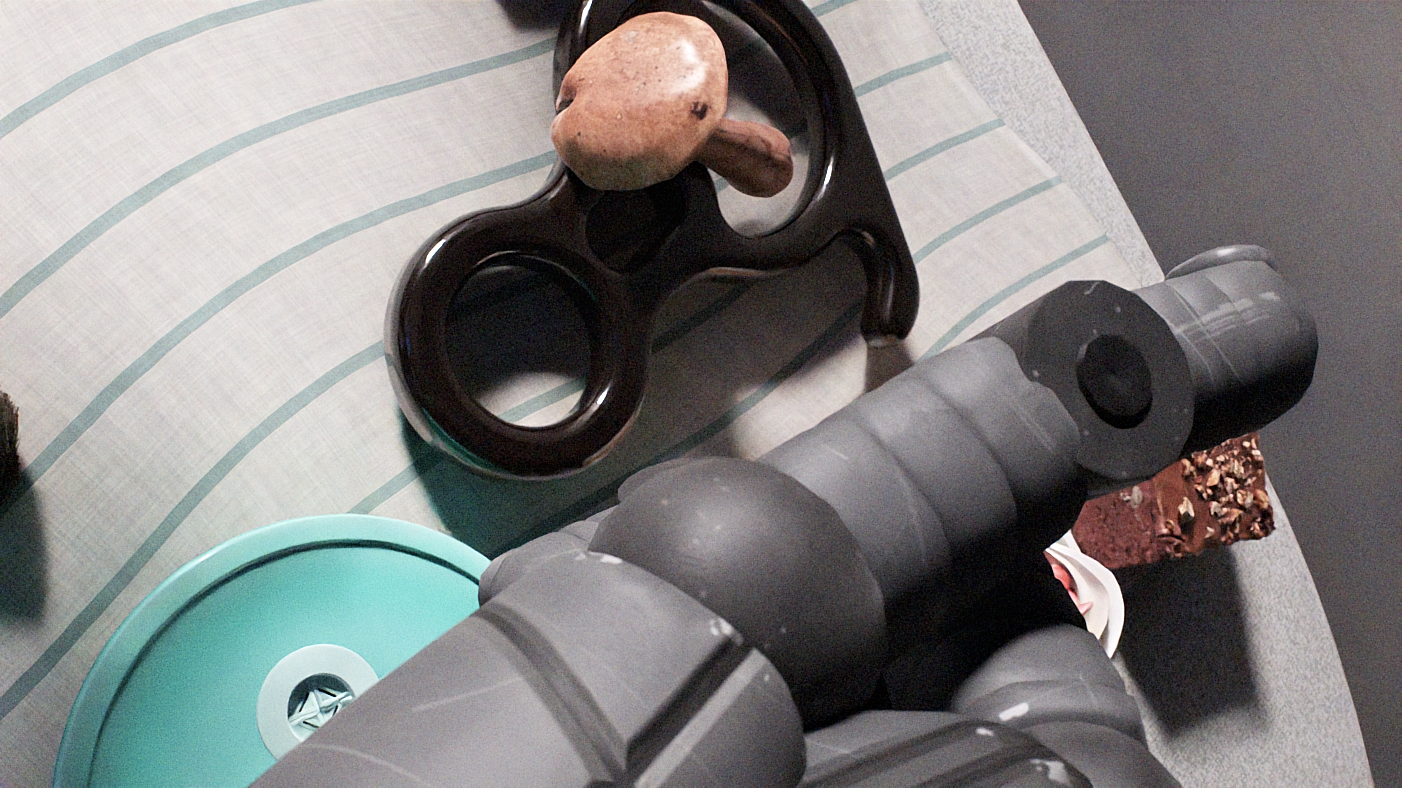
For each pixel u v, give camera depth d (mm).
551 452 245
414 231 254
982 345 83
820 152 302
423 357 234
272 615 204
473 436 237
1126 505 330
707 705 63
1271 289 94
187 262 227
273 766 63
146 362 220
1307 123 429
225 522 223
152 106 228
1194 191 472
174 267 226
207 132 233
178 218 228
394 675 66
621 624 65
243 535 204
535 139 273
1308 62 418
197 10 236
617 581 67
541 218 252
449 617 221
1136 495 327
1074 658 80
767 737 64
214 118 235
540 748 59
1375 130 415
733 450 289
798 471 75
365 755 59
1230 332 90
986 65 363
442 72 263
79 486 211
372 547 215
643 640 64
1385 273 439
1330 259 450
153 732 191
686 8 303
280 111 242
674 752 60
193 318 226
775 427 296
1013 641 82
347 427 239
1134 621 358
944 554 76
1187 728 363
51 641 204
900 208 332
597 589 67
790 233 288
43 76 218
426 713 61
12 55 216
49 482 208
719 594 68
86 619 208
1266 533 347
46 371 211
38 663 202
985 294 344
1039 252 359
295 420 234
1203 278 93
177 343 224
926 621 77
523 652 63
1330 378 475
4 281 210
